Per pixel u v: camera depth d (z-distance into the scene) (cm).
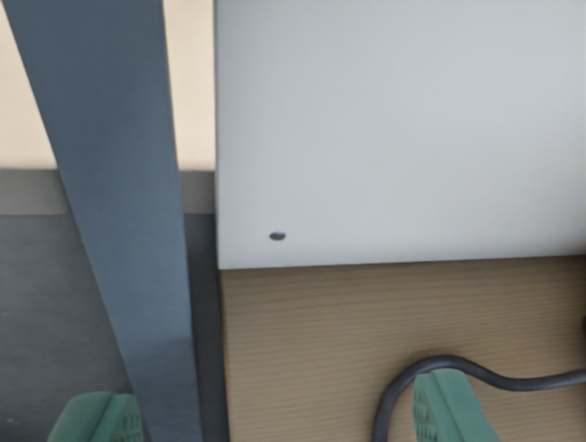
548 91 41.1
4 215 44.4
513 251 60.1
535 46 37.3
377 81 36.9
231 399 47.5
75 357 65.4
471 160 45.8
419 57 36.0
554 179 50.6
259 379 48.7
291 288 52.6
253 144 39.2
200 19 48.4
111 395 13.2
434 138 42.6
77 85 26.9
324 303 53.0
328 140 40.4
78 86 27.0
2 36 42.5
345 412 49.9
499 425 53.9
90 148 30.2
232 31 31.7
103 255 38.0
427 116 40.6
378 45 34.6
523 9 34.7
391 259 56.0
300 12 31.6
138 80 27.4
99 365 68.3
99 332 61.9
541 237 58.9
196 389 60.3
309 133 39.4
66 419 12.2
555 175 50.1
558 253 62.7
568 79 40.5
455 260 59.1
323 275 54.0
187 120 44.5
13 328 57.6
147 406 61.1
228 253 49.2
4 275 50.3
